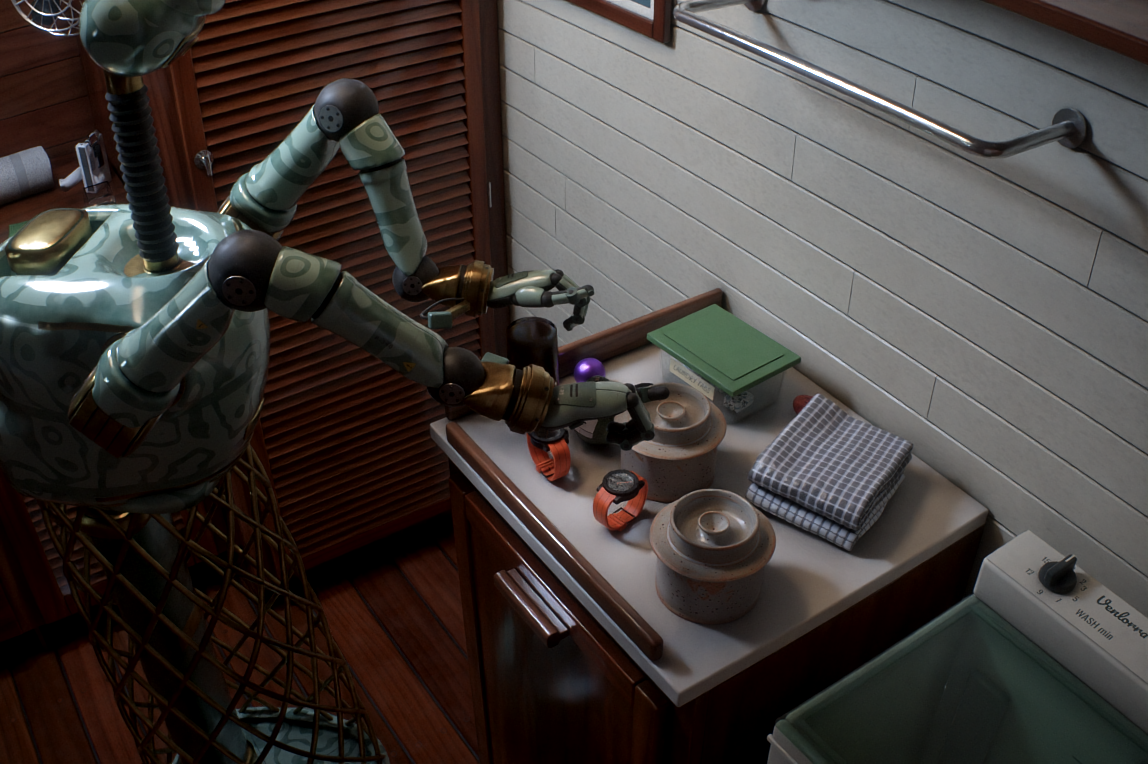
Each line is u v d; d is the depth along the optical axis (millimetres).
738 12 1418
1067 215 1100
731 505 1212
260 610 1421
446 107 1953
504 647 1550
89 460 1202
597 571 1217
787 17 1346
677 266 1742
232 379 1203
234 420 1243
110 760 2023
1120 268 1065
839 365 1495
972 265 1236
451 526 2577
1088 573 1230
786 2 1337
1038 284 1164
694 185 1632
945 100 1185
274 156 1284
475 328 2247
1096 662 1091
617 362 1583
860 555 1274
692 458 1313
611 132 1768
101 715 2110
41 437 1190
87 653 2239
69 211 1214
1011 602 1175
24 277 1131
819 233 1439
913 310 1341
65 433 1177
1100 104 1019
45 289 1114
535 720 1550
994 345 1247
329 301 974
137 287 1117
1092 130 1037
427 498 2417
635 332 1588
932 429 1382
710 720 1185
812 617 1200
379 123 1239
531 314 2231
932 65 1182
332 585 2422
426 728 2117
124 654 1597
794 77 1377
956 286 1268
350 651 2271
